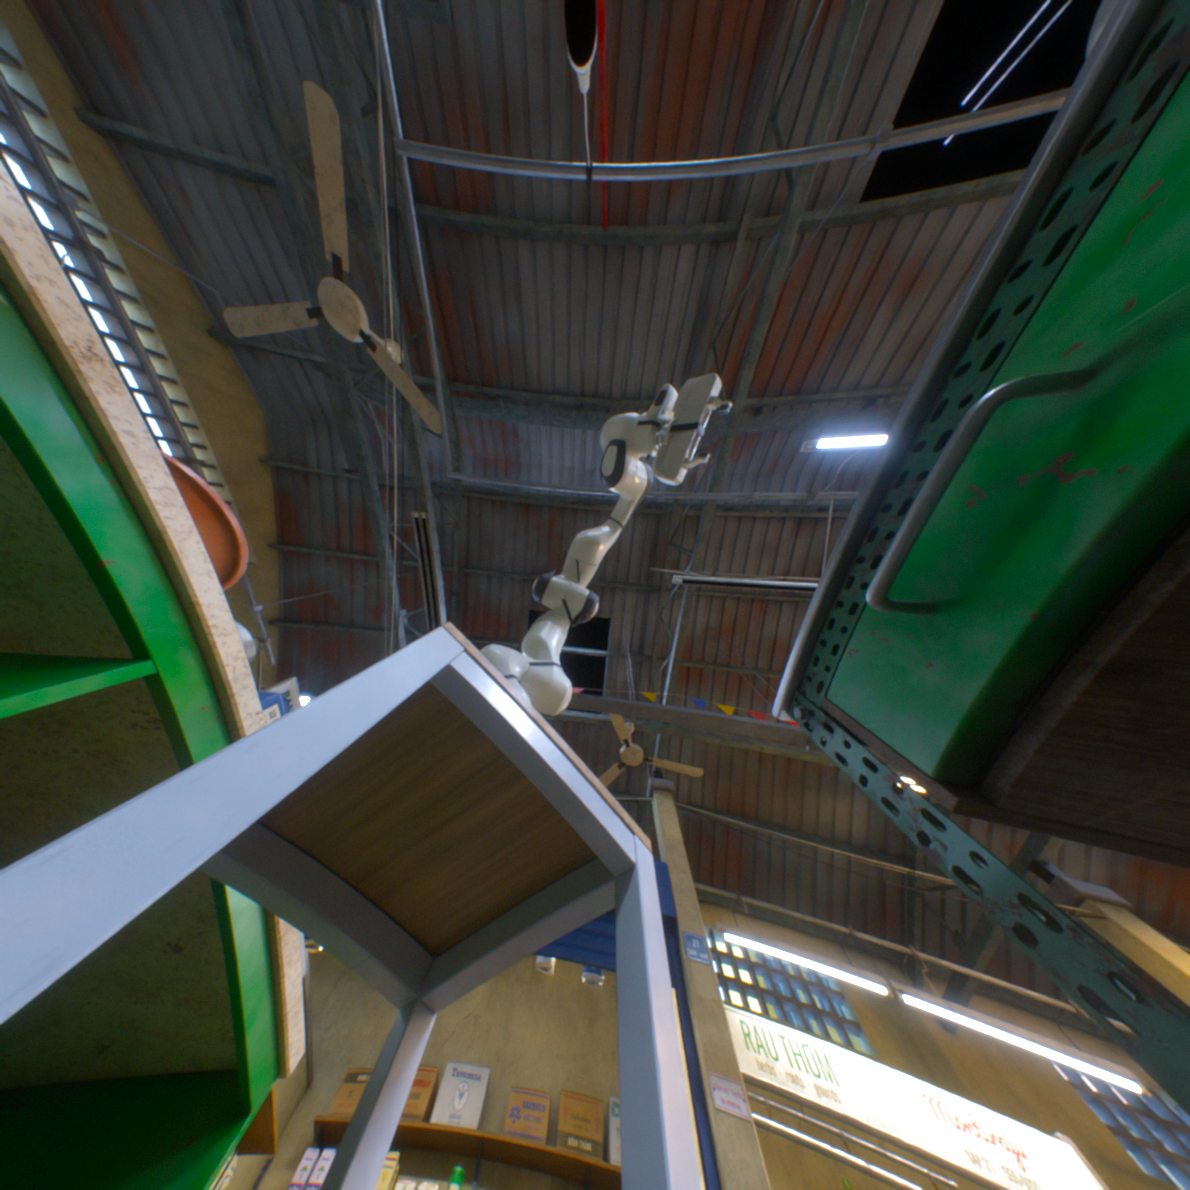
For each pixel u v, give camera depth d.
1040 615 0.235
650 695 3.457
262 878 0.421
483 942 0.455
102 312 4.004
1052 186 0.291
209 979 0.752
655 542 4.851
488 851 0.437
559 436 5.283
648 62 3.374
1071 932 0.222
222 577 0.575
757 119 3.441
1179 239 0.227
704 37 3.313
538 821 0.414
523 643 0.841
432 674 0.285
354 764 0.406
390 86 1.822
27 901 0.129
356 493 5.096
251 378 4.918
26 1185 0.764
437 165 3.742
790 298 3.880
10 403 0.392
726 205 3.654
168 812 0.152
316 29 3.560
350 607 5.275
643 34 3.341
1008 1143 2.779
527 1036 4.029
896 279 3.811
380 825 0.435
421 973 0.482
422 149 1.828
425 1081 3.642
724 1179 1.947
